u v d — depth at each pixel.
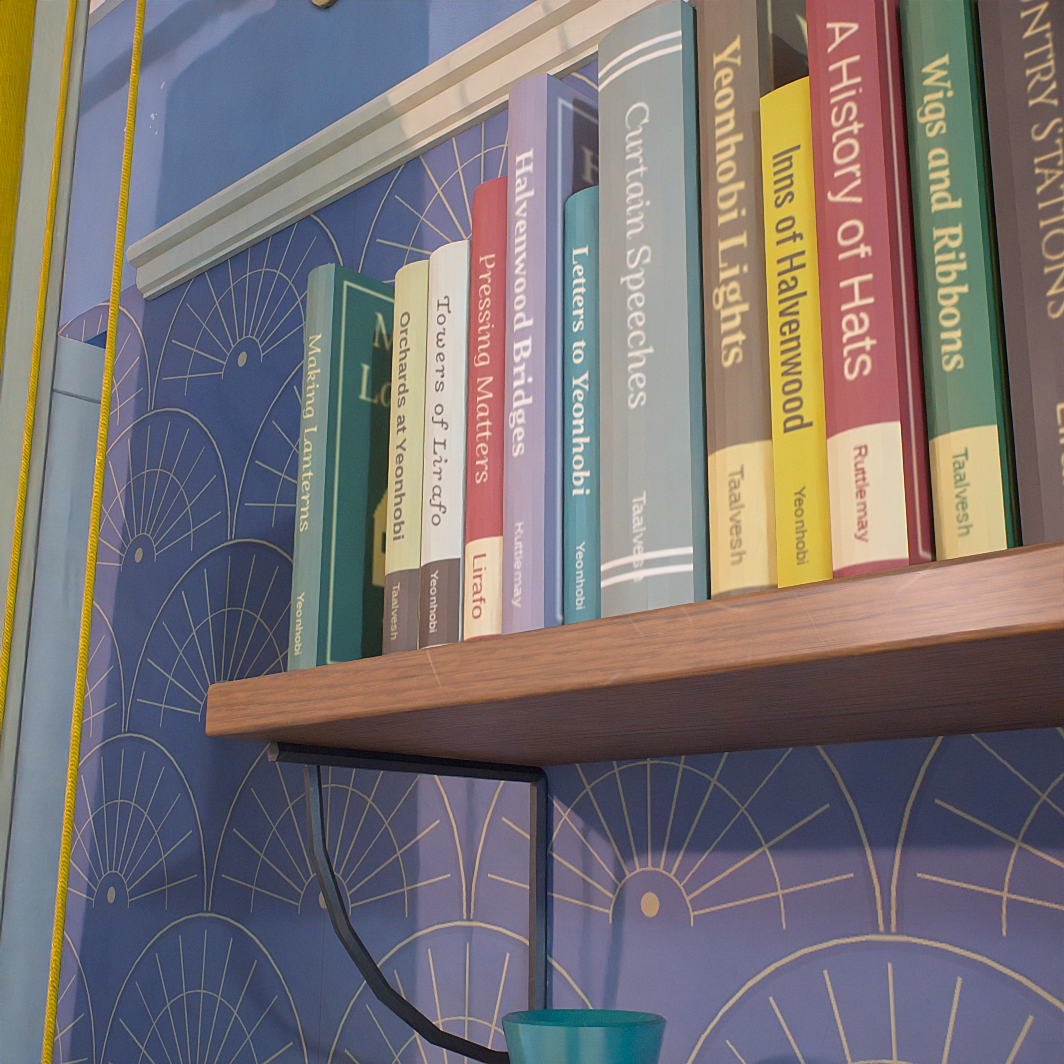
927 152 0.435
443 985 0.780
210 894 0.957
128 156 0.690
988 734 0.580
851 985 0.603
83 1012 1.047
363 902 0.842
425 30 0.968
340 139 0.976
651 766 0.704
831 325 0.435
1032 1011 0.546
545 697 0.482
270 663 0.957
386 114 0.943
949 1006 0.570
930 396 0.420
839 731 0.578
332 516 0.629
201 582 1.040
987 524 0.398
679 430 0.476
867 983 0.598
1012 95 0.420
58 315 0.855
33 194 0.845
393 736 0.611
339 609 0.623
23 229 0.834
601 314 0.515
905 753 0.605
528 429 0.529
